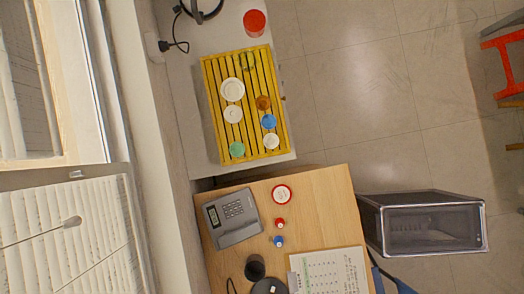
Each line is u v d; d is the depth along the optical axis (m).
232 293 1.449
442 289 2.189
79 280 0.507
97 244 0.572
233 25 1.467
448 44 2.229
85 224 0.552
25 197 0.445
